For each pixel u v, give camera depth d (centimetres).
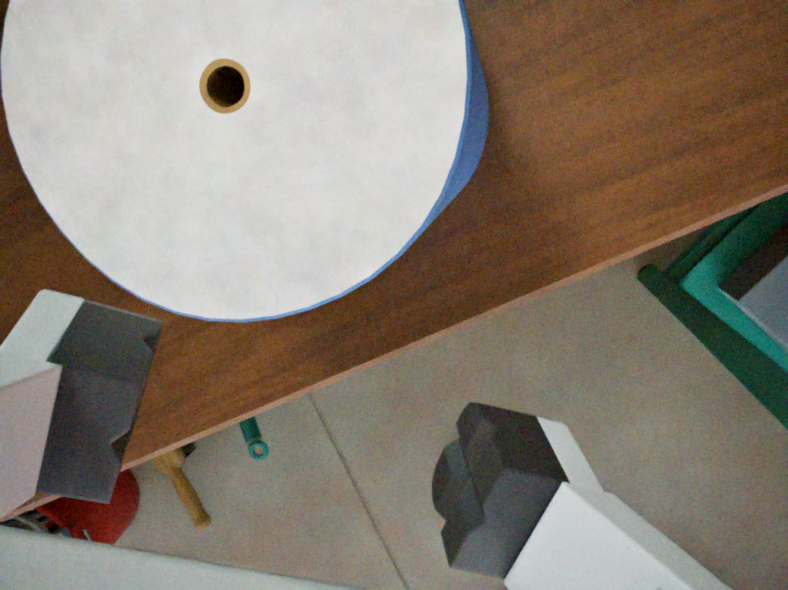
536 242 35.8
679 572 8.1
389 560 142.1
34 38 16.7
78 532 121.8
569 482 9.2
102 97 16.7
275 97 16.2
